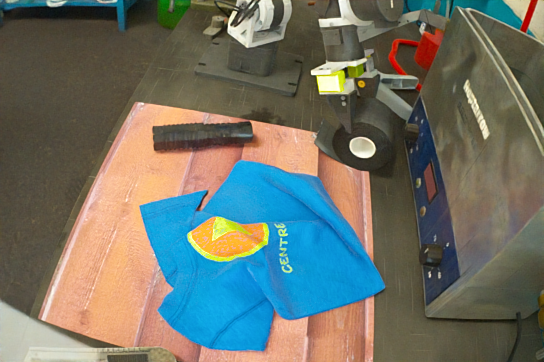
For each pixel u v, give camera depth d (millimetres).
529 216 258
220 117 606
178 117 595
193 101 624
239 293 407
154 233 457
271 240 441
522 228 266
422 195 494
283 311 402
